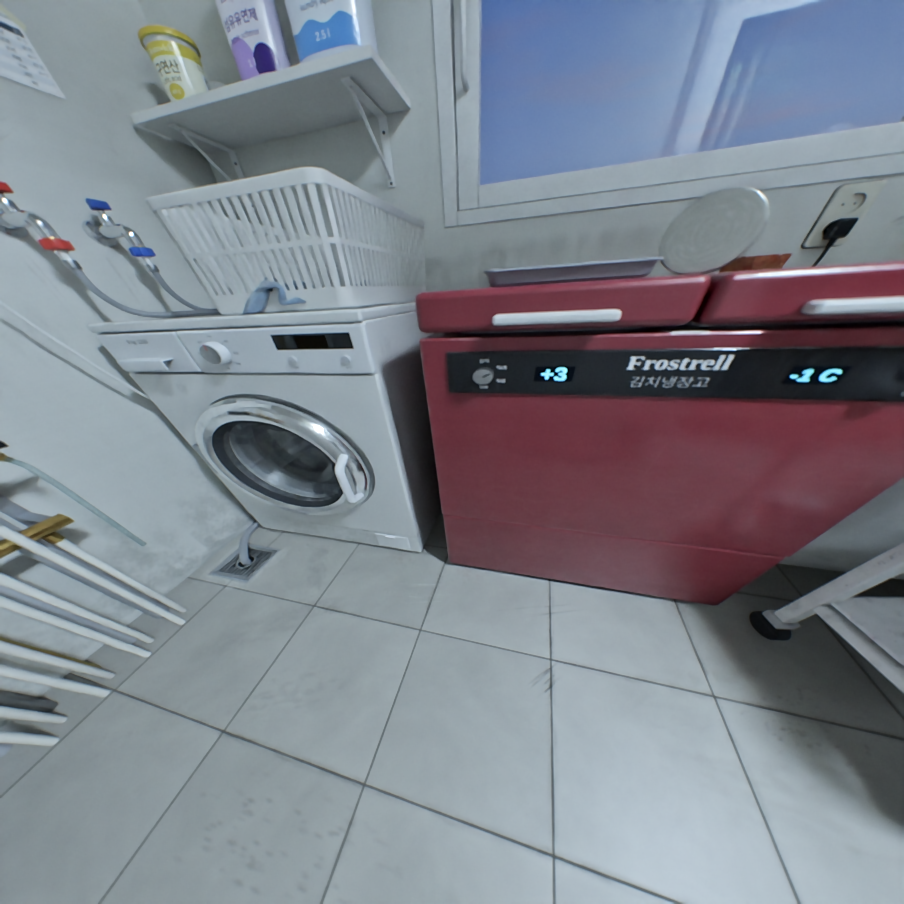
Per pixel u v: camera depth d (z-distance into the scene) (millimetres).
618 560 685
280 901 416
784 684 601
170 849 461
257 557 1087
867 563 494
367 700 617
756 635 686
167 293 781
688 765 509
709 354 356
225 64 692
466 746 546
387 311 529
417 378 711
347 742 561
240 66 601
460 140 695
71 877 443
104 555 731
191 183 798
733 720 557
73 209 609
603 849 439
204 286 522
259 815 487
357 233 466
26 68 535
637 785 492
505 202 751
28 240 562
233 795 508
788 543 534
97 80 617
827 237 642
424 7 578
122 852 461
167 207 437
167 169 746
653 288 325
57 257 598
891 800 464
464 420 511
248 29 561
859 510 632
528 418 479
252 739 572
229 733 582
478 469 586
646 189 672
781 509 488
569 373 410
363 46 514
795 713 561
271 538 1059
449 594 823
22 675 530
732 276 306
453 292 377
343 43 546
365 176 772
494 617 758
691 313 334
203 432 687
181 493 880
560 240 771
